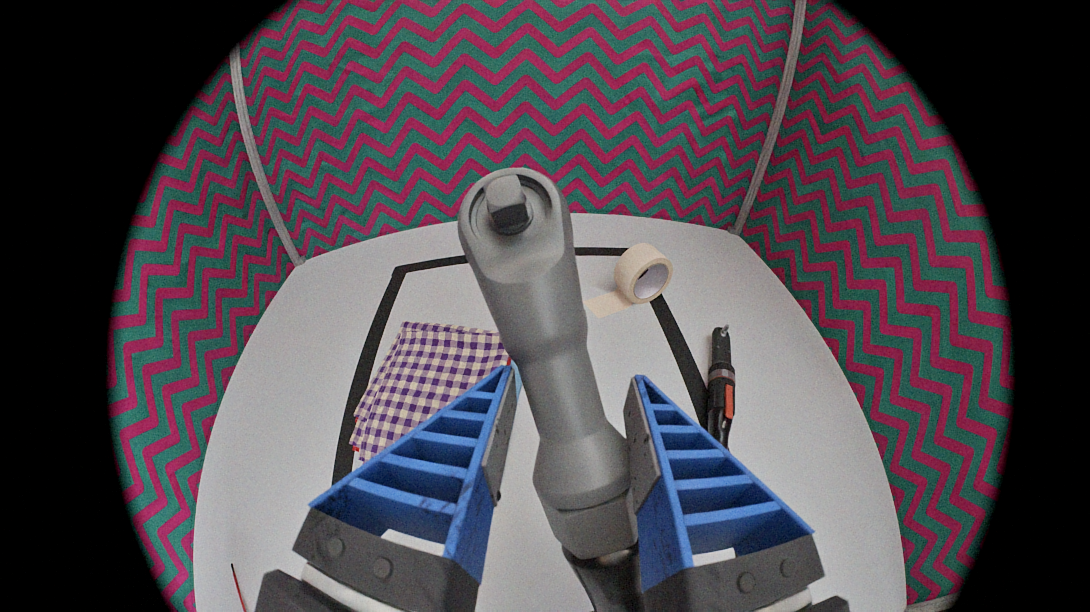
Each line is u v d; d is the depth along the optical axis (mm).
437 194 479
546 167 476
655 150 453
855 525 195
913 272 158
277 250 389
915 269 152
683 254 506
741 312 416
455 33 204
